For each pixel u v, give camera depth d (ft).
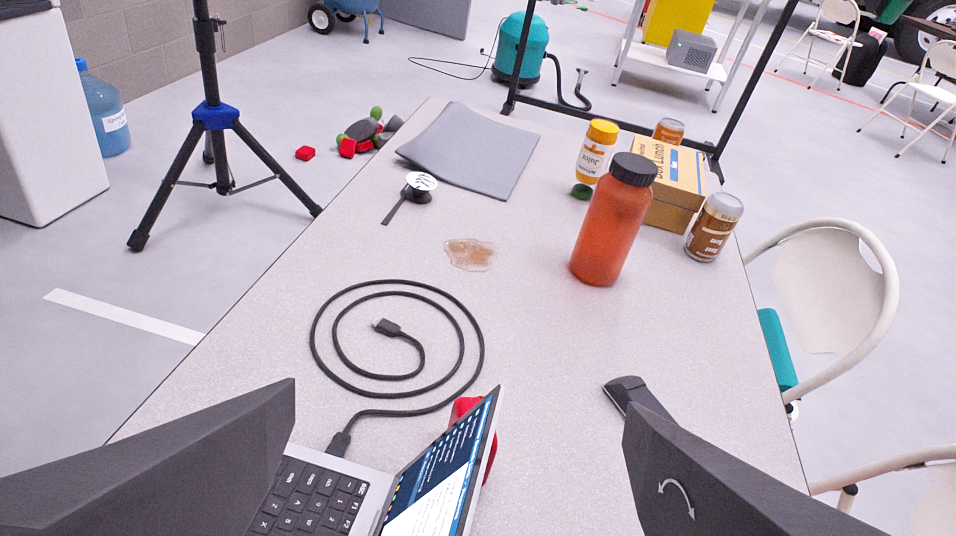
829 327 3.545
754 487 0.243
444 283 2.680
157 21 8.532
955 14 22.856
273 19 11.628
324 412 1.984
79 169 6.116
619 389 2.246
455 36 14.253
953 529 2.516
